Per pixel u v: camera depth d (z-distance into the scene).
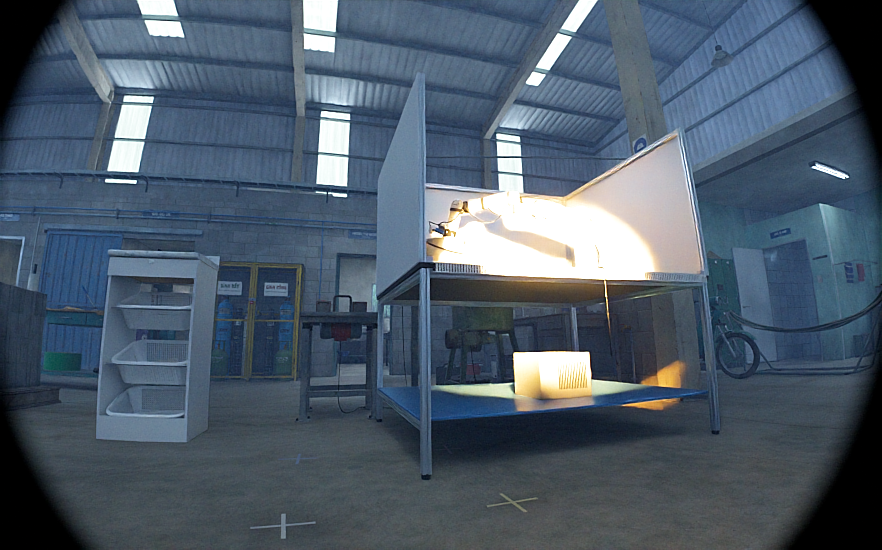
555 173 14.236
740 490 1.167
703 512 1.049
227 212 6.488
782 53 7.815
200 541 0.931
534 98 12.466
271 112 11.813
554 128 13.981
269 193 6.731
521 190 13.710
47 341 5.317
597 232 3.070
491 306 3.079
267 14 9.048
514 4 9.187
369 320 2.932
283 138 11.875
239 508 1.173
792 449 1.498
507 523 1.098
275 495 1.305
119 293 2.112
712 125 9.868
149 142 10.787
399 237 2.088
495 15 9.353
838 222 5.841
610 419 2.566
